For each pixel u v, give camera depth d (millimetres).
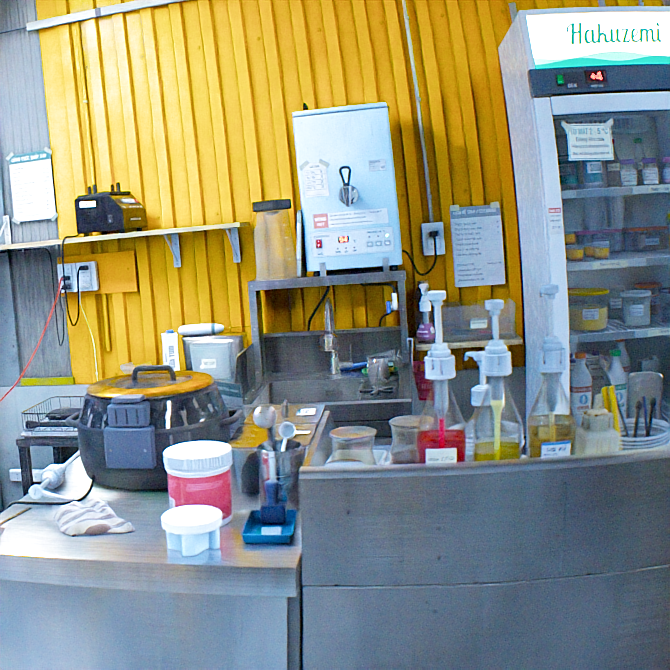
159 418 1624
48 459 3727
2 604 1444
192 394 1655
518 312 2840
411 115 2954
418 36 2924
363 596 1184
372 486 1170
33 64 3616
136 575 1293
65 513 1512
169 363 3212
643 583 983
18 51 3637
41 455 3740
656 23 1886
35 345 3735
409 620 1154
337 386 2952
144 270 3461
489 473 1094
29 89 3635
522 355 2845
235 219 3301
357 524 1184
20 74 3645
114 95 3467
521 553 1077
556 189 2089
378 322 3097
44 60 3585
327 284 2885
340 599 1200
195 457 1391
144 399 1649
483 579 1104
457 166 2914
